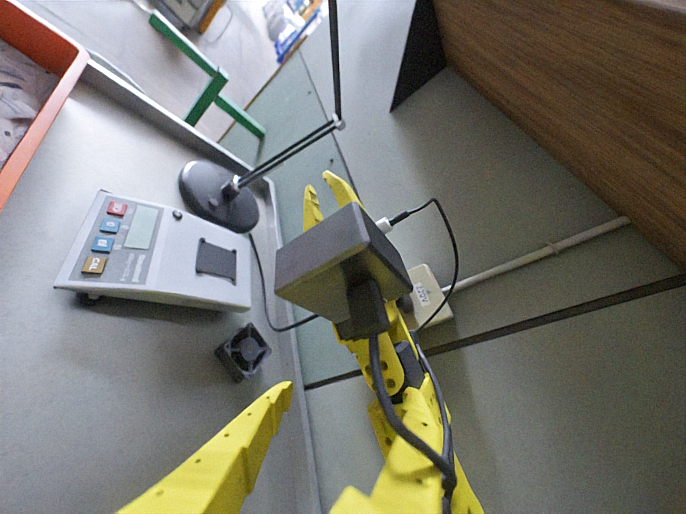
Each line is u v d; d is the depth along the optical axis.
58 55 0.307
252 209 0.505
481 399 0.240
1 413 0.173
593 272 0.219
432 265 0.309
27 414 0.182
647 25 0.123
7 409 0.176
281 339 0.411
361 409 0.309
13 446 0.171
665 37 0.119
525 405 0.220
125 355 0.243
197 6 2.249
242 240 0.391
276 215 0.546
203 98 0.617
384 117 0.445
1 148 0.234
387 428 0.126
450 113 0.361
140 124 0.400
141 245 0.265
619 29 0.135
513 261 0.251
